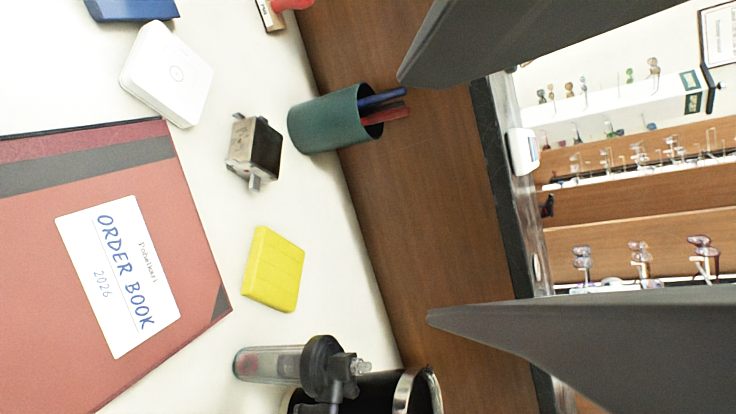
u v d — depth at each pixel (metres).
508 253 0.415
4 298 0.227
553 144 2.852
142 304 0.294
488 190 0.537
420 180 0.566
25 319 0.234
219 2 0.430
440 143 0.540
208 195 0.383
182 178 0.340
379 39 0.523
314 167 0.541
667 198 1.521
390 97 0.465
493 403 0.645
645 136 2.084
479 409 0.659
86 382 0.256
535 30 0.083
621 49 2.534
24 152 0.245
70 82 0.290
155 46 0.336
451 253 0.586
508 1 0.074
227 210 0.401
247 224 0.421
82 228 0.267
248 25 0.466
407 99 0.536
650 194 1.537
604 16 0.081
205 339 0.357
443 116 0.527
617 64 2.567
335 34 0.542
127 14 0.320
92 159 0.278
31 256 0.240
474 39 0.083
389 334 0.657
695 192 1.483
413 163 0.562
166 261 0.316
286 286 0.440
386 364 0.634
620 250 1.254
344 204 0.594
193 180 0.370
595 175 2.109
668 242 1.199
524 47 0.087
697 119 2.514
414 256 0.609
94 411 0.258
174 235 0.325
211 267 0.352
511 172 0.399
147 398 0.305
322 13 0.539
